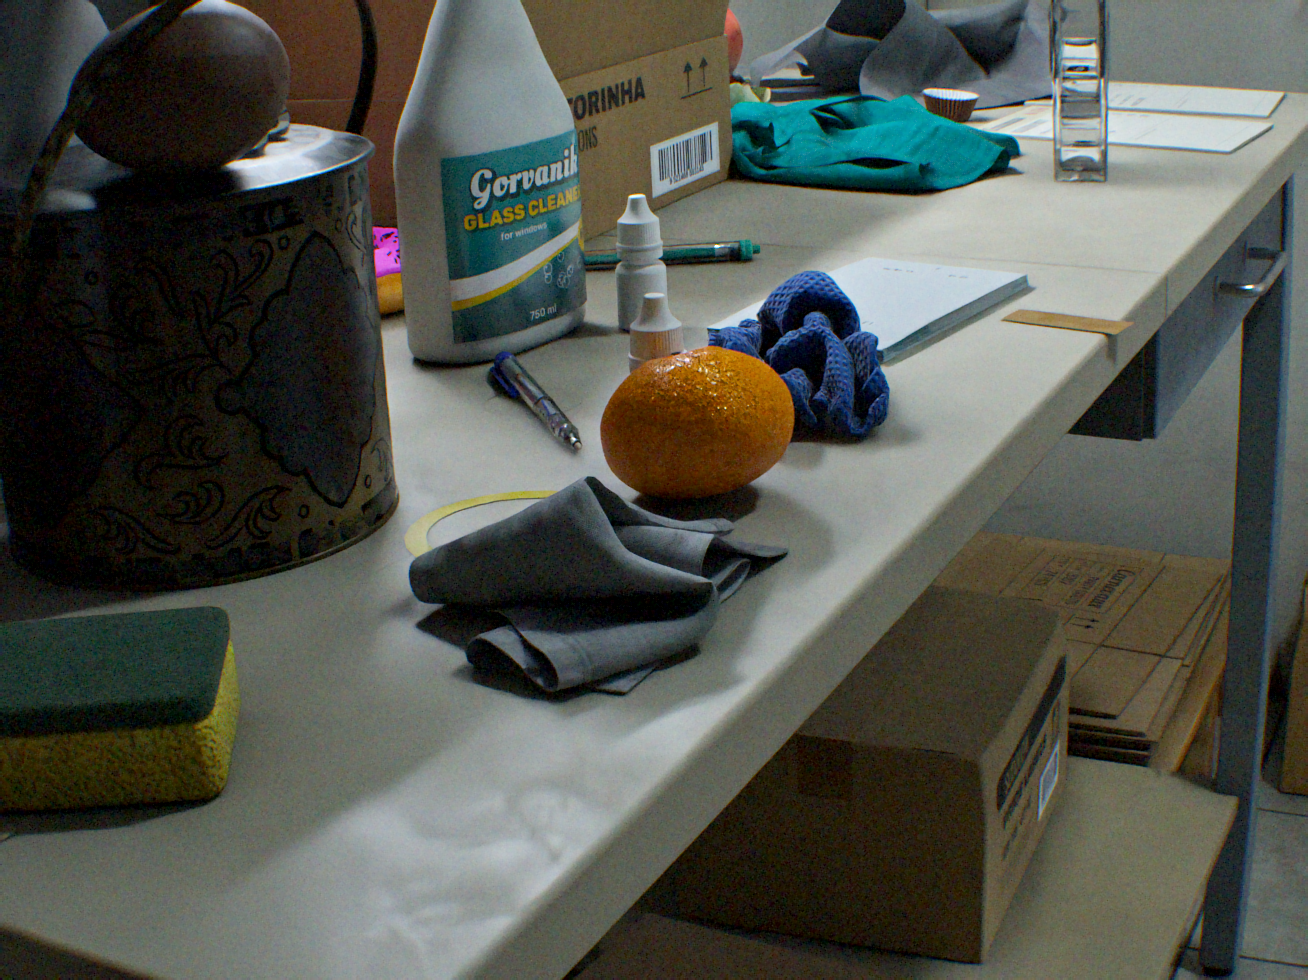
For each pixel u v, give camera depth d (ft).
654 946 5.255
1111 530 8.511
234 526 2.194
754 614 2.054
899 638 5.844
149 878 1.583
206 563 2.195
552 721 1.838
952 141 4.344
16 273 2.074
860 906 5.396
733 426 2.265
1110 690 6.941
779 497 2.389
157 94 1.990
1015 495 8.670
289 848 1.627
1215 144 4.589
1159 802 6.112
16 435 2.202
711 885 5.571
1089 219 3.840
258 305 2.137
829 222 3.899
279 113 2.085
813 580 2.133
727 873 5.534
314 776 1.751
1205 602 7.690
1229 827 6.011
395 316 3.350
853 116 4.582
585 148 3.791
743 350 2.696
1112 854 5.830
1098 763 6.395
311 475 2.235
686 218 4.001
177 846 1.634
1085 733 6.760
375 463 2.342
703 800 1.792
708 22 4.207
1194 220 3.806
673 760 1.751
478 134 2.914
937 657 5.704
